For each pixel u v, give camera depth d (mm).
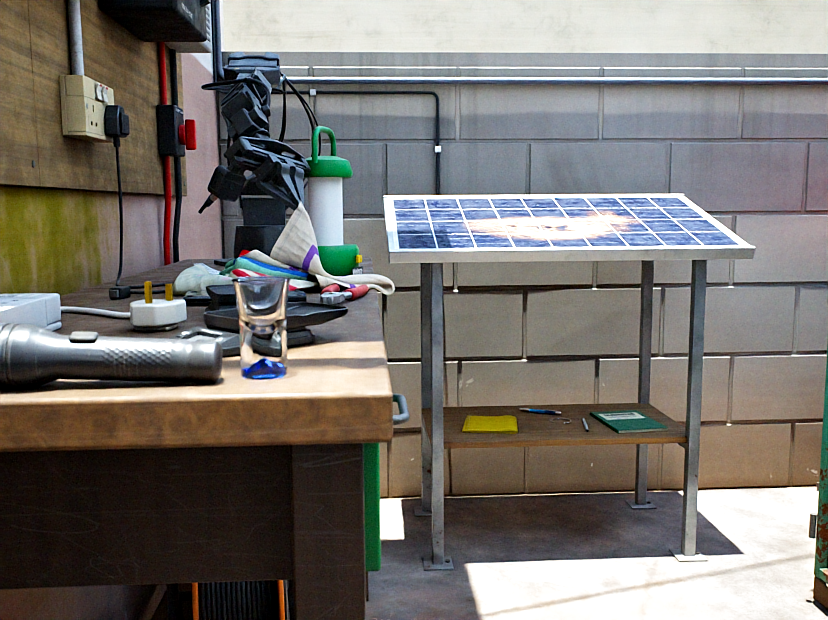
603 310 2732
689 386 2239
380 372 603
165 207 1827
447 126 2625
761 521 2553
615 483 2817
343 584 576
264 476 614
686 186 2695
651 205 2513
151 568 618
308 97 2586
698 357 2217
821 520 1972
